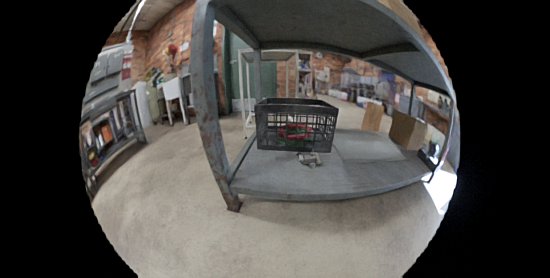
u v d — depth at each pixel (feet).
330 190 1.186
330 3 0.547
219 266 0.736
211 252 0.900
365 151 1.809
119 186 1.139
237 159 1.849
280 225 1.371
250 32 1.564
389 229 0.759
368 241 0.792
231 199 1.440
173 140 3.950
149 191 1.531
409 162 1.235
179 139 4.022
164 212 1.246
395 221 0.809
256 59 2.429
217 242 1.062
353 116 6.741
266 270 0.762
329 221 1.320
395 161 1.398
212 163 1.177
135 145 3.504
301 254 0.937
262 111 1.774
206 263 0.725
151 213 1.098
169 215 1.233
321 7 0.681
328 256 0.826
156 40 4.595
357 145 2.036
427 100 2.747
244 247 1.052
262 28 1.455
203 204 1.621
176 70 6.066
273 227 1.346
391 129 2.339
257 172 1.549
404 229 0.537
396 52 0.728
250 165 1.686
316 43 2.024
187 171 2.356
